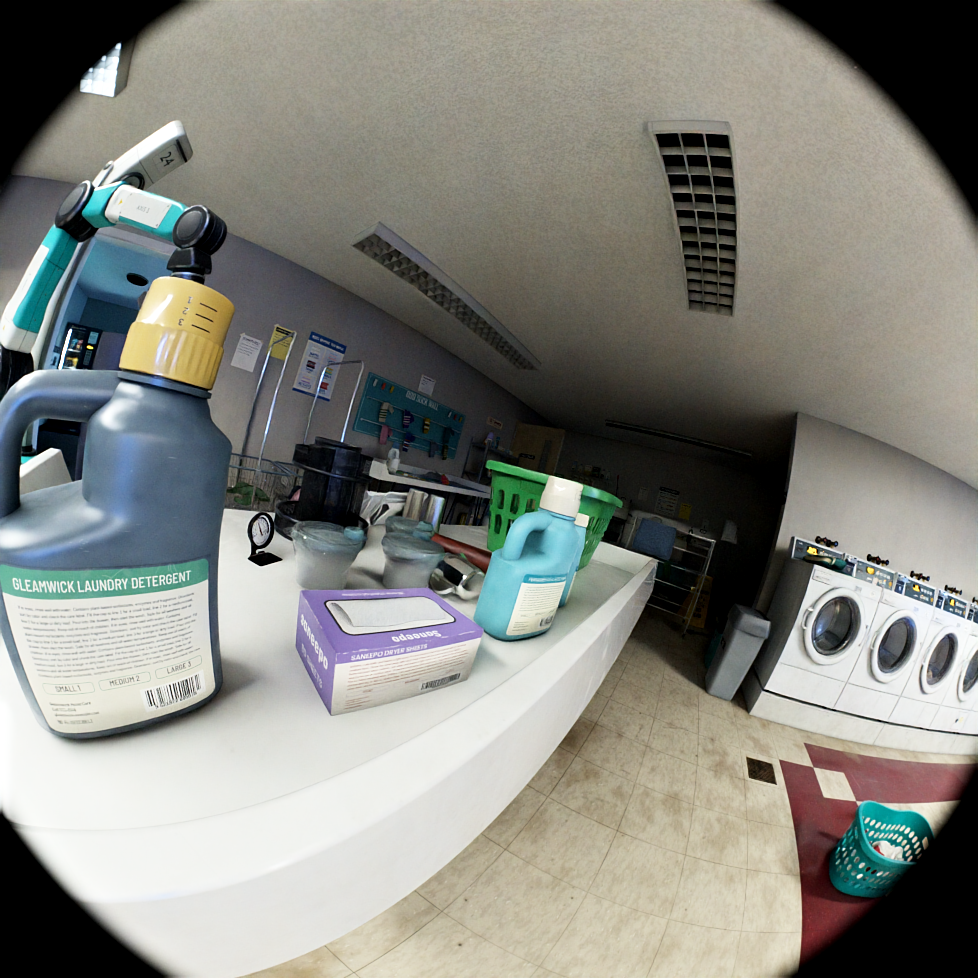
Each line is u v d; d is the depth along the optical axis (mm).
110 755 64
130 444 100
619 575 1151
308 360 2637
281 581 416
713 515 5048
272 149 848
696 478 5301
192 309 117
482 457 5162
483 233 1591
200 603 155
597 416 5089
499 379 4720
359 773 110
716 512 5018
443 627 310
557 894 430
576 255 1572
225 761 126
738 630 1647
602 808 792
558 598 497
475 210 1390
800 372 1532
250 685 209
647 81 368
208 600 164
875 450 1462
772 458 3478
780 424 2455
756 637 1557
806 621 1276
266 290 2089
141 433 105
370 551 687
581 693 348
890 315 528
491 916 353
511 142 861
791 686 1250
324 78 470
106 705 77
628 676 1893
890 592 869
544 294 2132
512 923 330
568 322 2448
